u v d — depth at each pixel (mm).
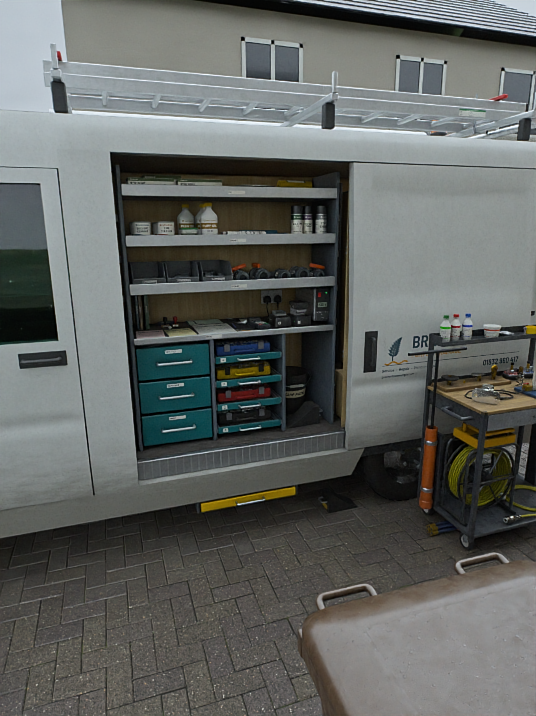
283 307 3228
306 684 1906
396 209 2611
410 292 2732
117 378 2309
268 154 2339
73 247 2135
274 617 2241
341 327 4369
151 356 2542
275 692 1874
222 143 2268
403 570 2542
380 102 2784
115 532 2892
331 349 2884
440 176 2654
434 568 2554
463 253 2795
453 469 2714
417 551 2694
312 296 2854
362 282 2617
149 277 2597
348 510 3098
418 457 3135
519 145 2815
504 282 2928
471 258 2819
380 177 2543
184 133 2212
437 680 775
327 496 3052
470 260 2820
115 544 2778
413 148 2585
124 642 2115
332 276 2750
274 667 1983
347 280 2715
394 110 2822
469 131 3292
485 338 2745
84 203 2119
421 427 2979
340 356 4441
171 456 2574
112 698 1858
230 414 2850
